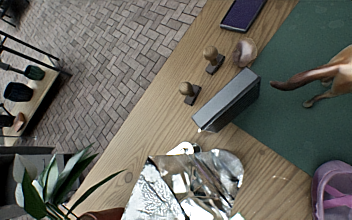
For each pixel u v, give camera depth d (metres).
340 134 0.238
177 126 0.371
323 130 0.248
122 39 2.061
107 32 2.266
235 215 0.274
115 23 2.227
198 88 0.356
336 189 0.222
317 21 0.287
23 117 2.351
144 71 1.733
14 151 1.448
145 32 1.885
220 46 0.369
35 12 4.057
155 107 0.414
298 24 0.301
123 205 0.387
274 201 0.257
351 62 0.163
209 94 0.353
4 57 4.371
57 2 3.494
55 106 2.441
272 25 0.326
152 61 1.714
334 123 0.244
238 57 0.318
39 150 1.610
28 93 2.386
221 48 0.367
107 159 0.448
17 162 0.263
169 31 1.712
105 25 2.340
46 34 3.336
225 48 0.362
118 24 2.186
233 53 0.330
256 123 0.293
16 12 4.960
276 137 0.274
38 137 2.452
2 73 4.101
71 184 0.265
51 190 0.278
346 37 0.262
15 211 1.286
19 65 3.652
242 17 0.350
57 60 2.741
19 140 2.729
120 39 2.081
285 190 0.254
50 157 1.572
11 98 2.258
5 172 1.392
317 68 0.185
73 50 2.610
